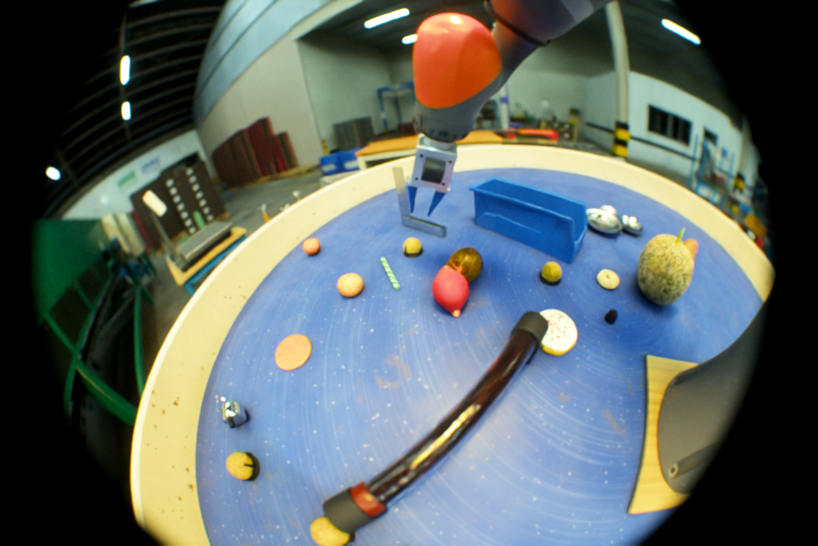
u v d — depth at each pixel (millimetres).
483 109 8846
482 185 644
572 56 5102
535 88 7029
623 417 164
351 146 7107
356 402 303
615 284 351
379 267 581
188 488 114
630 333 265
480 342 356
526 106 7788
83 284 372
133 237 2123
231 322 482
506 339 348
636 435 129
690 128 1938
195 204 3937
